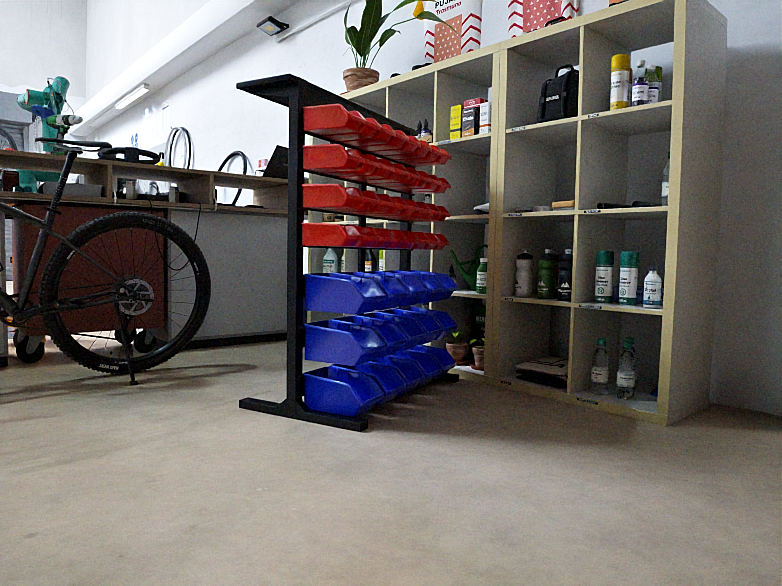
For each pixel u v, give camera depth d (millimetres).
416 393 2281
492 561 1028
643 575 981
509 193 2391
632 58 2408
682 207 1839
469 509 1242
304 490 1326
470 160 2830
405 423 1874
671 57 2282
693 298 1951
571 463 1529
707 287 2032
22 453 1499
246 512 1204
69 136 9686
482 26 3030
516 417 1964
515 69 2366
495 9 2959
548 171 2569
